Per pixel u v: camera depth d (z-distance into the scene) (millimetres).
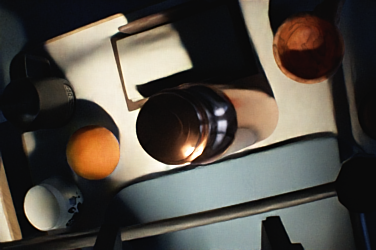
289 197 390
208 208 675
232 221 665
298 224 635
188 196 684
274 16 643
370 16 600
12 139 1708
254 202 401
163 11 641
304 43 623
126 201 716
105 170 675
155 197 701
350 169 186
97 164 664
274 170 642
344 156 611
